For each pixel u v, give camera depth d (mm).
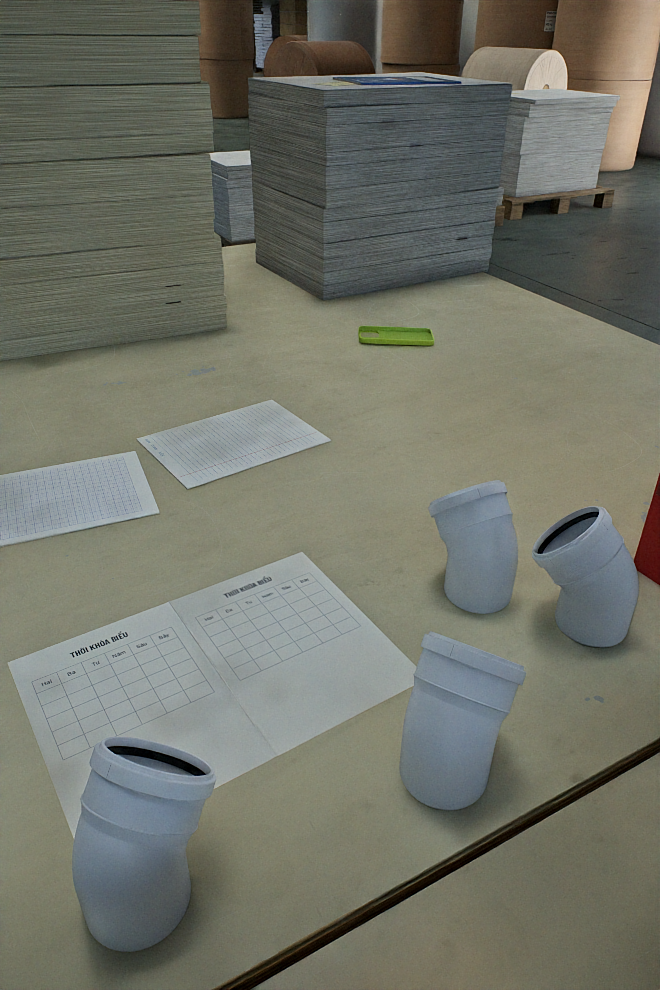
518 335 1508
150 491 987
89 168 1264
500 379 1323
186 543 899
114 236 1338
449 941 516
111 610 796
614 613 734
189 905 534
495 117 1681
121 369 1334
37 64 1179
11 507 950
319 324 1544
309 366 1359
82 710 681
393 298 1695
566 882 552
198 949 509
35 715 675
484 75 7039
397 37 8960
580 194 5929
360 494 997
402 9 8781
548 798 612
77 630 769
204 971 497
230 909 532
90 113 1234
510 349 1444
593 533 709
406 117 1560
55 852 566
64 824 586
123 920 483
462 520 767
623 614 738
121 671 722
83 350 1406
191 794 485
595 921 529
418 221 1704
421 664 596
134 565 861
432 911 533
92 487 993
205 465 1048
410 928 523
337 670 728
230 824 588
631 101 7284
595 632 749
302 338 1476
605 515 725
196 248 1409
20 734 658
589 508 763
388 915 530
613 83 7157
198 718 675
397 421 1179
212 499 981
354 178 1564
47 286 1326
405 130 1574
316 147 1525
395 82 1576
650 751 663
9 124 1193
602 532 713
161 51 1236
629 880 554
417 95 1550
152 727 666
